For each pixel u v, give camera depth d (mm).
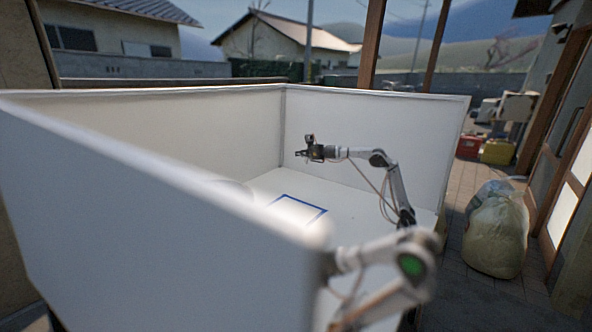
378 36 2038
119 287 484
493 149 4442
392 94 1426
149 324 440
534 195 2985
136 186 353
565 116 2777
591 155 2050
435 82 11268
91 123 999
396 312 558
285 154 1979
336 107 1646
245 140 1651
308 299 218
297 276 217
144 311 441
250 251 246
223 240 268
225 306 295
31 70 1517
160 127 1199
